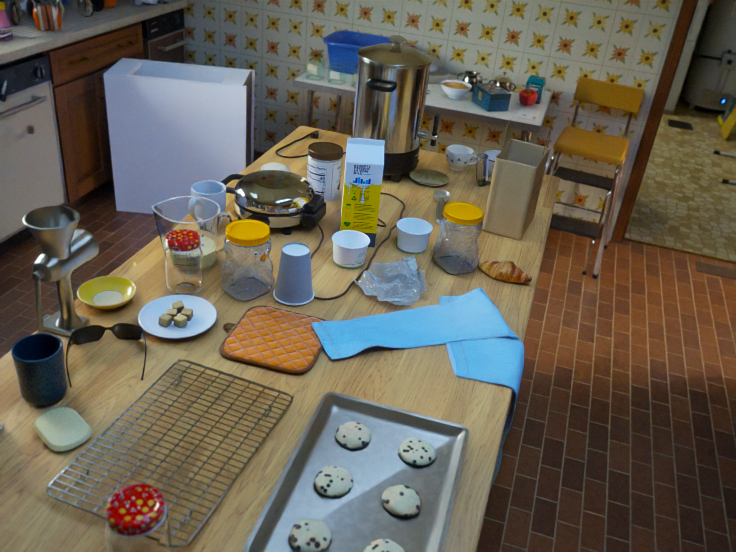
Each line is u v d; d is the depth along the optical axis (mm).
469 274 1734
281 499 1085
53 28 3242
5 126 3055
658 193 4702
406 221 1831
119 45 3669
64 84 3366
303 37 4030
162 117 3546
